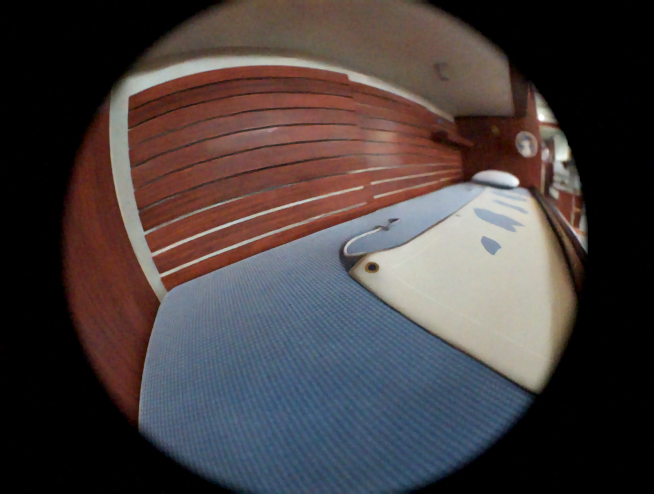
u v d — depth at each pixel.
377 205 0.698
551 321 0.075
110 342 0.089
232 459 0.053
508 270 0.182
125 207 0.256
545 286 0.118
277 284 0.273
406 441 0.062
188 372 0.127
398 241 0.342
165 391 0.096
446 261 0.249
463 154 1.219
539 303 0.106
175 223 0.332
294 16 0.202
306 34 0.294
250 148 0.395
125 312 0.148
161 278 0.321
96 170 0.110
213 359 0.147
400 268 0.249
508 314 0.122
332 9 0.183
